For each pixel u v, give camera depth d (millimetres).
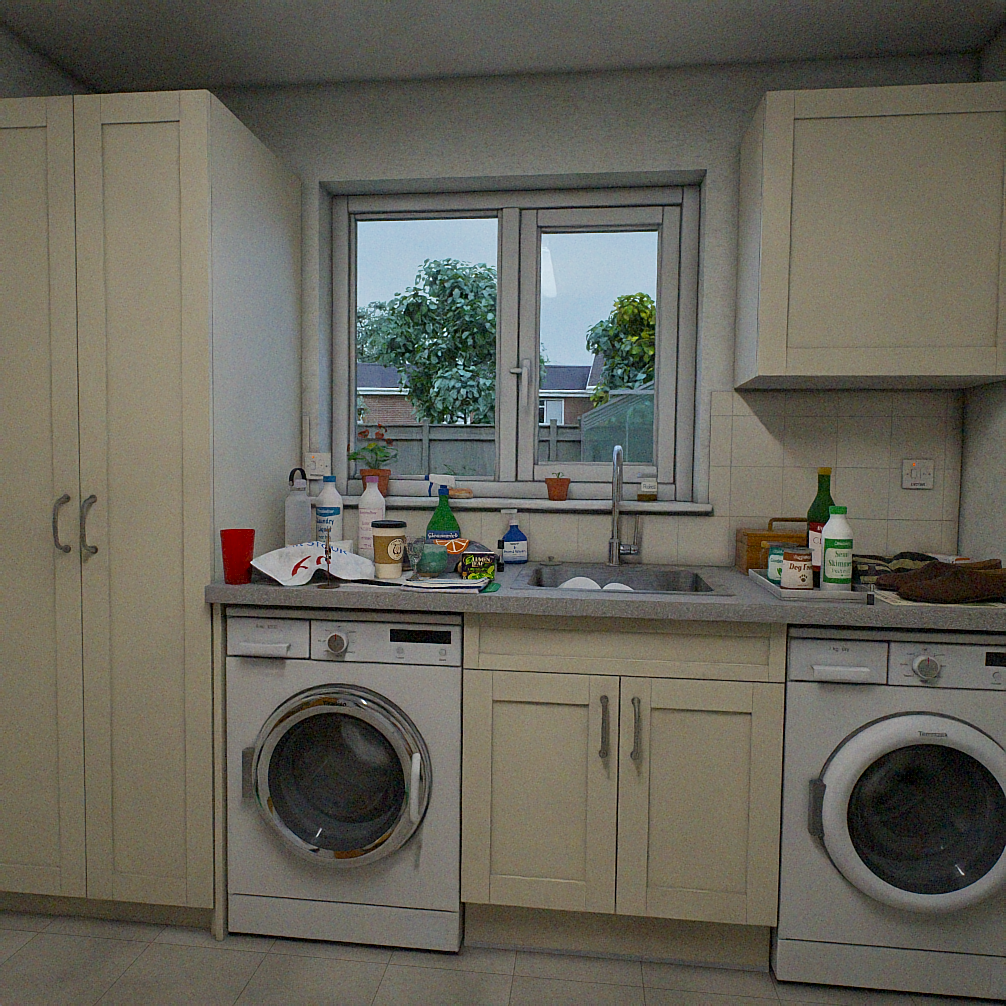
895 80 2115
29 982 1697
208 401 1786
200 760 1835
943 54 2096
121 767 1868
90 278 1804
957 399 2132
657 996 1679
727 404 2205
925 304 1851
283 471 2226
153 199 1784
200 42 2084
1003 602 1656
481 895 1770
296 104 2315
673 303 2343
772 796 1680
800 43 2051
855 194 1857
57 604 1857
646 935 1795
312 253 2333
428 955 1808
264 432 2091
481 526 2308
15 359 1846
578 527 2274
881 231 1855
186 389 1790
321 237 2353
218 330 1822
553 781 1744
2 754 1905
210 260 1780
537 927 1825
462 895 1775
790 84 2147
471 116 2255
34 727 1890
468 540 2130
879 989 1710
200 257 1770
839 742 1669
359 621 1785
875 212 1854
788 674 1677
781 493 2200
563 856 1751
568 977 1737
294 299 2285
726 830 1704
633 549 2177
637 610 1654
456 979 1725
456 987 1699
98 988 1681
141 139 1780
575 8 1907
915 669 1625
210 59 2172
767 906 1694
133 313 1805
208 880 1848
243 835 1844
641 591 1749
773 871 1689
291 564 1931
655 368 2378
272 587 1762
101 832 1875
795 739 1680
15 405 1852
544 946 1826
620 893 1731
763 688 1671
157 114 1765
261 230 2048
